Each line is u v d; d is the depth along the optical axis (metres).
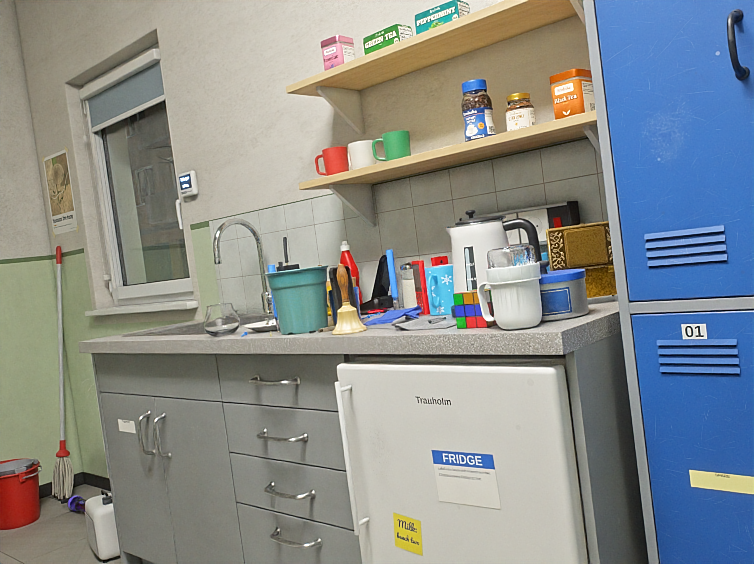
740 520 1.193
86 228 3.630
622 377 1.369
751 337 1.149
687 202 1.192
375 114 2.227
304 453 1.757
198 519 2.127
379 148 2.232
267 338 1.740
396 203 2.202
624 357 1.382
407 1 2.094
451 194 2.058
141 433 2.302
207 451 2.051
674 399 1.245
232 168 2.748
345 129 2.321
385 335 1.475
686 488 1.248
